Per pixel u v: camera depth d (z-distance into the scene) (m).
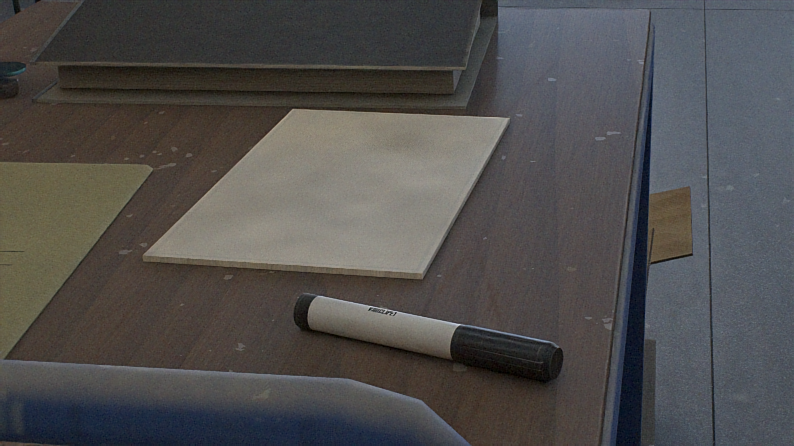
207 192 0.945
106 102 1.147
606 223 0.889
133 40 1.174
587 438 0.652
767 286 3.091
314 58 1.129
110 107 1.137
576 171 0.976
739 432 2.533
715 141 3.974
